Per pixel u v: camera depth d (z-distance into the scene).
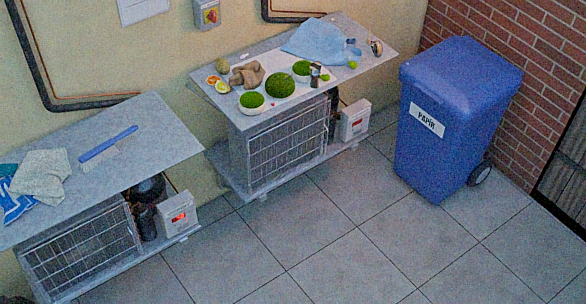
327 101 2.756
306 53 2.686
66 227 2.237
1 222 2.033
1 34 1.989
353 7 3.116
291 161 2.898
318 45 2.741
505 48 3.187
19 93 2.189
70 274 2.437
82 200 2.113
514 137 3.435
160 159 2.257
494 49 3.257
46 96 2.221
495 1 3.094
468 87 2.851
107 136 2.329
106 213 2.291
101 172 2.204
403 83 3.018
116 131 2.349
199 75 2.590
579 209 3.330
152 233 2.642
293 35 2.782
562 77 2.957
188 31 2.525
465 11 3.306
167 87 2.661
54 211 2.075
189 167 3.129
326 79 2.565
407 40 3.654
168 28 2.446
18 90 2.177
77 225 2.285
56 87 2.280
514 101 3.309
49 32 2.106
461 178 3.416
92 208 2.303
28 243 2.181
